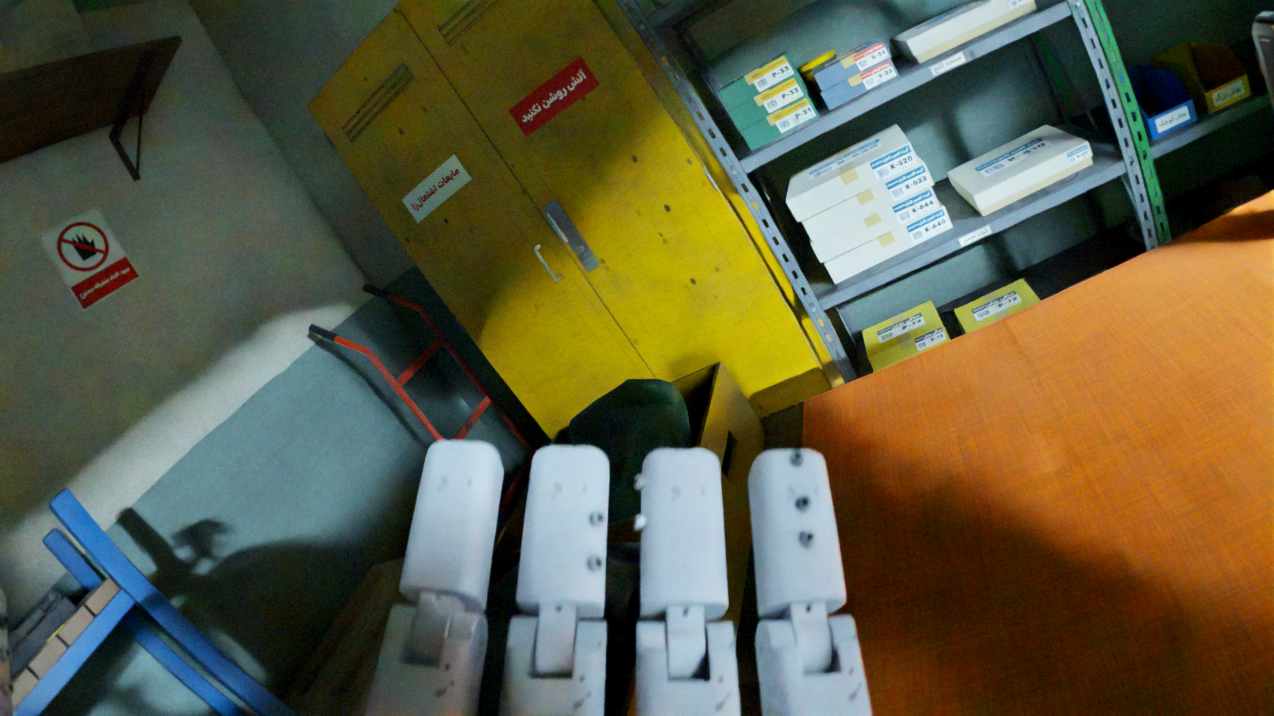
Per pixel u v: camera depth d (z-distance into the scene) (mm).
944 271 1792
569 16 1251
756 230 1568
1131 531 287
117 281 1373
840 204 1375
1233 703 170
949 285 1811
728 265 1491
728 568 461
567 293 1640
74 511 749
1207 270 391
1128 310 431
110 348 1305
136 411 1327
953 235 1306
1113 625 251
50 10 996
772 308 1523
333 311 2121
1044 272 1612
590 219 1511
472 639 82
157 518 1278
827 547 93
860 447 530
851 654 80
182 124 1713
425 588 86
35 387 1068
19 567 889
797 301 1650
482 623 88
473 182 1528
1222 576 221
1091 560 293
